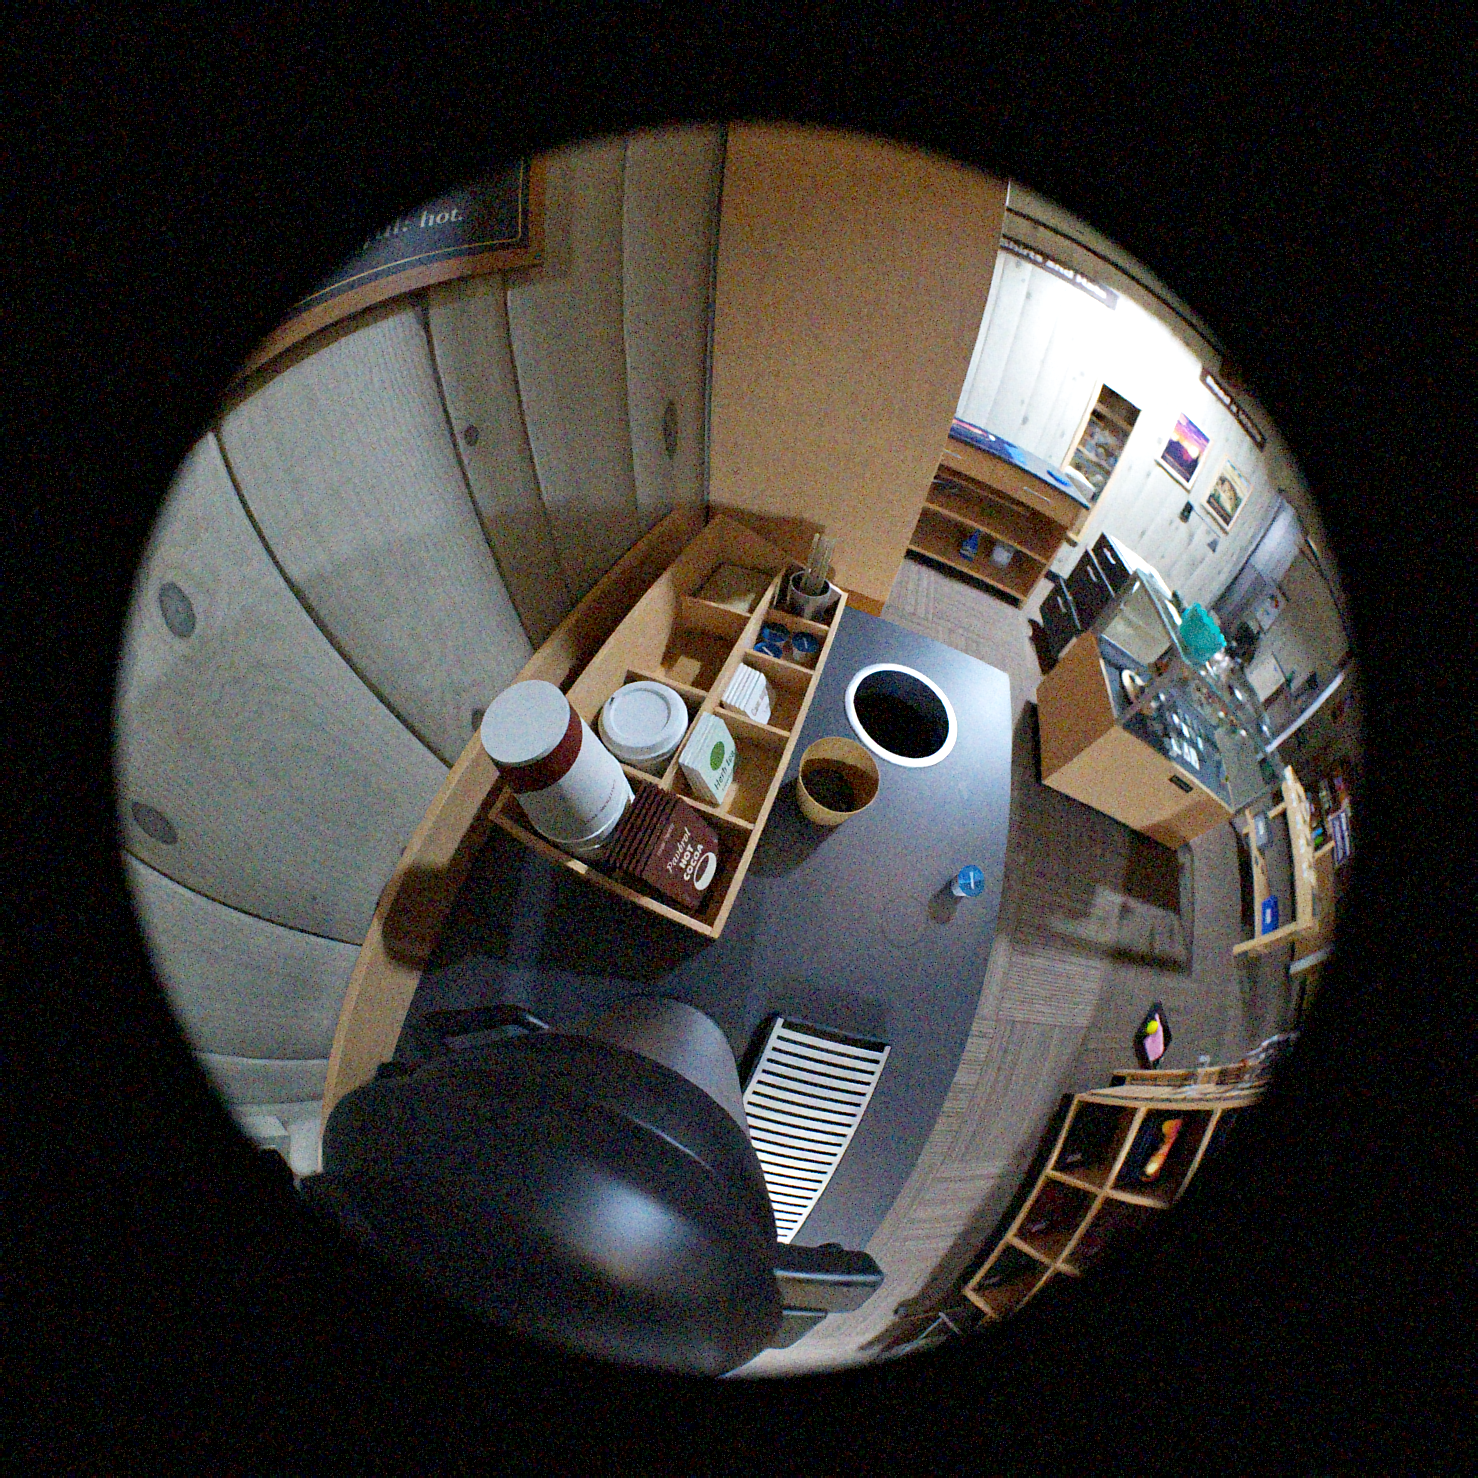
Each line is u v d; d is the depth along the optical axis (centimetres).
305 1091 11.3
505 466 26.3
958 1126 82.7
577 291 18.2
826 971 36.5
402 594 22.7
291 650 14.3
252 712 12.0
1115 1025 92.9
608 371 29.8
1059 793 148.9
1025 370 125.2
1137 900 121.9
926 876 41.7
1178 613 81.2
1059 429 145.7
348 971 22.5
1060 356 101.8
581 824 28.0
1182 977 96.3
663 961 36.3
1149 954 107.2
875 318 30.4
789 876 41.4
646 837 31.7
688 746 39.0
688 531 68.6
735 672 47.8
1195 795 95.8
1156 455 108.3
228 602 7.9
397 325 8.0
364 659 21.3
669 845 32.9
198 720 7.3
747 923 38.7
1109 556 130.7
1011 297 84.4
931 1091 29.3
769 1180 23.0
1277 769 53.6
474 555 28.4
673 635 53.2
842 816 39.9
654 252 20.0
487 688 37.2
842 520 62.4
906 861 42.6
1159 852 133.9
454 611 29.0
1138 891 124.2
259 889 13.0
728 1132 9.8
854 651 57.5
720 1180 6.8
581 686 36.1
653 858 31.2
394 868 29.3
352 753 22.3
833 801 45.8
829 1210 21.7
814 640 52.9
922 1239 53.9
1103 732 106.9
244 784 11.9
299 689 15.9
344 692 20.2
